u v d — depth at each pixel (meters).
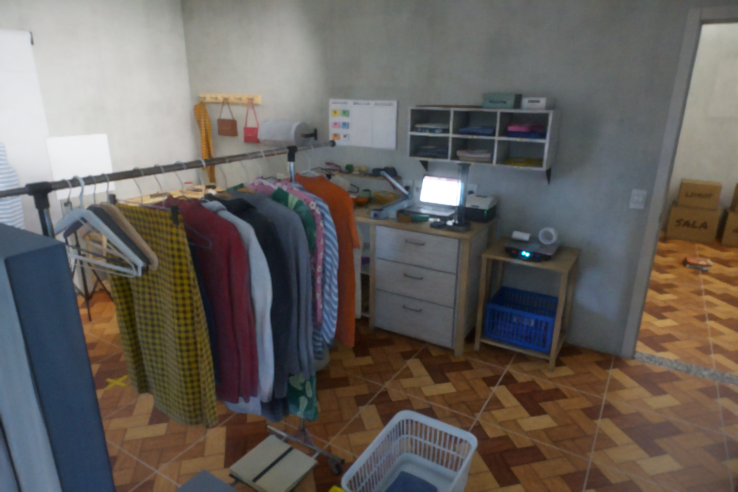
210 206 1.527
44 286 0.940
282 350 1.649
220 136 4.726
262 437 2.495
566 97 3.030
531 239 3.234
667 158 2.825
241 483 2.204
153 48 4.371
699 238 5.745
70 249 3.911
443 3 3.271
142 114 4.388
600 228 3.130
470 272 3.266
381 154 3.835
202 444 2.443
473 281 3.362
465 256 3.029
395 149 3.740
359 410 2.711
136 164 4.420
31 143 3.544
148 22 4.289
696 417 2.676
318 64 3.919
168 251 1.347
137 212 1.391
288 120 4.233
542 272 3.408
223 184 4.886
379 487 2.151
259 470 2.099
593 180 3.076
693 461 2.358
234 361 1.540
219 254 1.446
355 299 2.126
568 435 2.528
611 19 2.798
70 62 3.795
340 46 3.770
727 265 5.019
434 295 3.206
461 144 3.347
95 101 4.010
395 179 3.710
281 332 1.620
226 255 1.432
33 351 0.944
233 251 1.429
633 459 2.367
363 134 3.858
